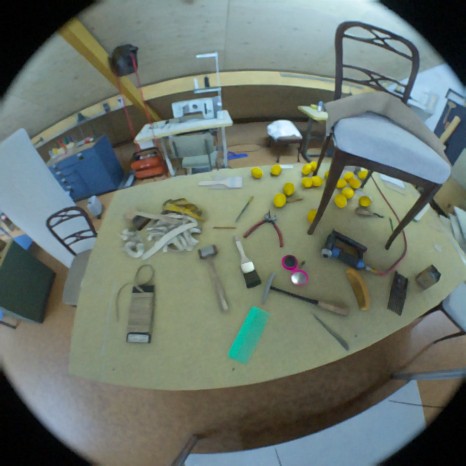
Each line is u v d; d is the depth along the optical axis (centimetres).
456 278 52.5
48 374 84.8
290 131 232.8
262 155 275.0
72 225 124.8
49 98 109.0
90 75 112.4
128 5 52.0
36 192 84.6
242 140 314.6
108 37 75.3
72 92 123.4
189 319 56.7
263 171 106.8
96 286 63.8
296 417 81.3
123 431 70.3
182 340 52.2
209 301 60.6
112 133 296.4
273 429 77.4
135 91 162.6
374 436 48.8
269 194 93.2
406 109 37.8
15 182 65.9
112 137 317.7
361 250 66.8
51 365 91.2
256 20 92.7
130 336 50.8
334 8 65.8
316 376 98.2
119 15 57.9
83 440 55.7
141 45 100.9
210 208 88.6
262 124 371.0
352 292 58.6
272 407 87.8
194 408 88.6
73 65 85.9
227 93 245.3
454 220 103.5
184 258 71.7
